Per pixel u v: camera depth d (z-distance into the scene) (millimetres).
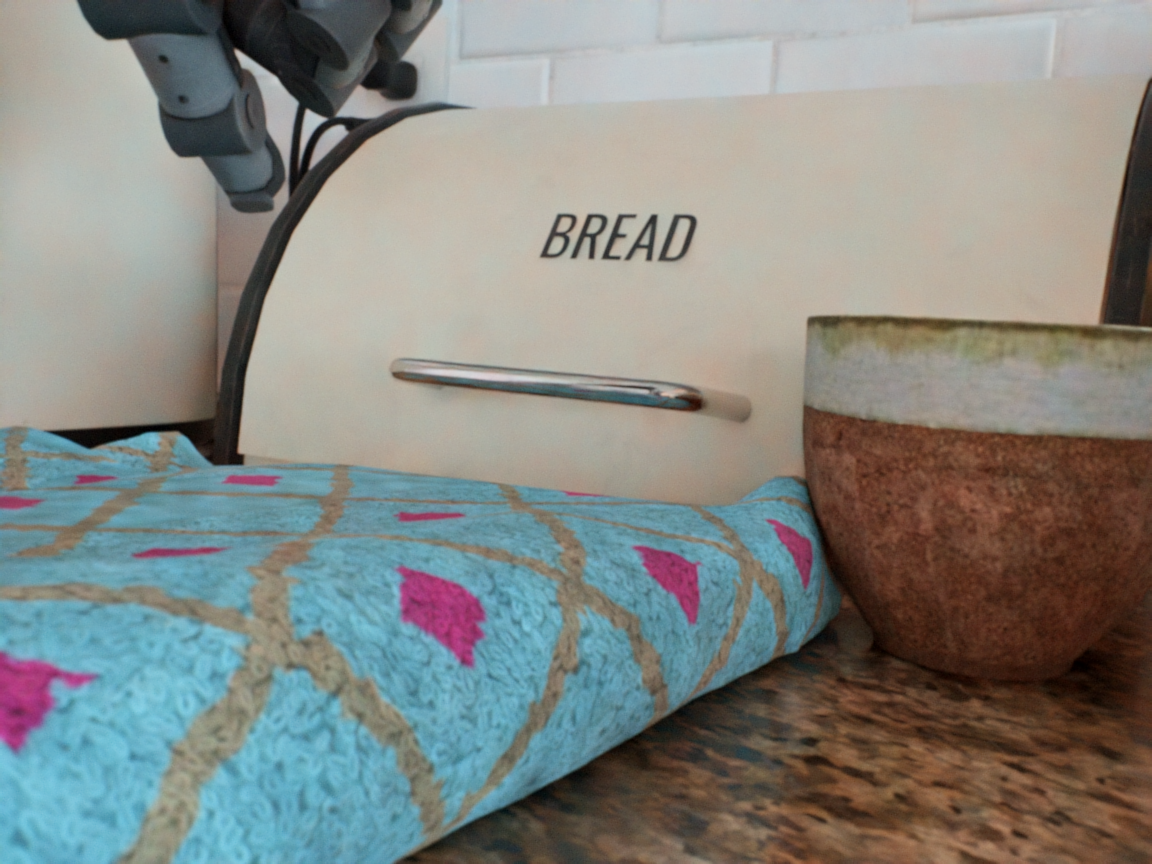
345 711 121
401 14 245
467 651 141
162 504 222
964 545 227
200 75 241
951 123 374
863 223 353
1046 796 182
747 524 238
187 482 251
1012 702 229
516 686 146
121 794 100
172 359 481
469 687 139
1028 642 236
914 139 373
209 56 240
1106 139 341
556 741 156
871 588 247
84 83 434
